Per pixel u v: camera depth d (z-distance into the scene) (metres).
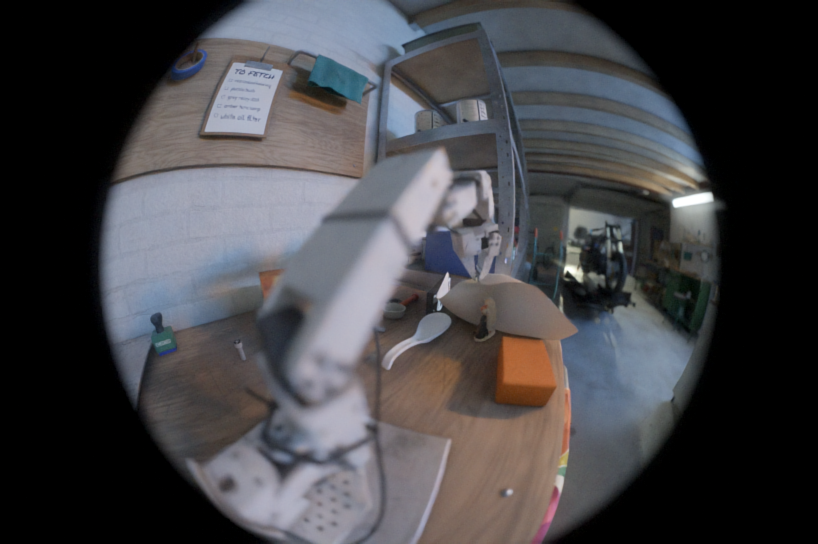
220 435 0.068
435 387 0.202
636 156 1.086
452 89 0.704
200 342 0.187
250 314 0.332
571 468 0.313
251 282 0.359
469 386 0.200
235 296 0.324
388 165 0.116
